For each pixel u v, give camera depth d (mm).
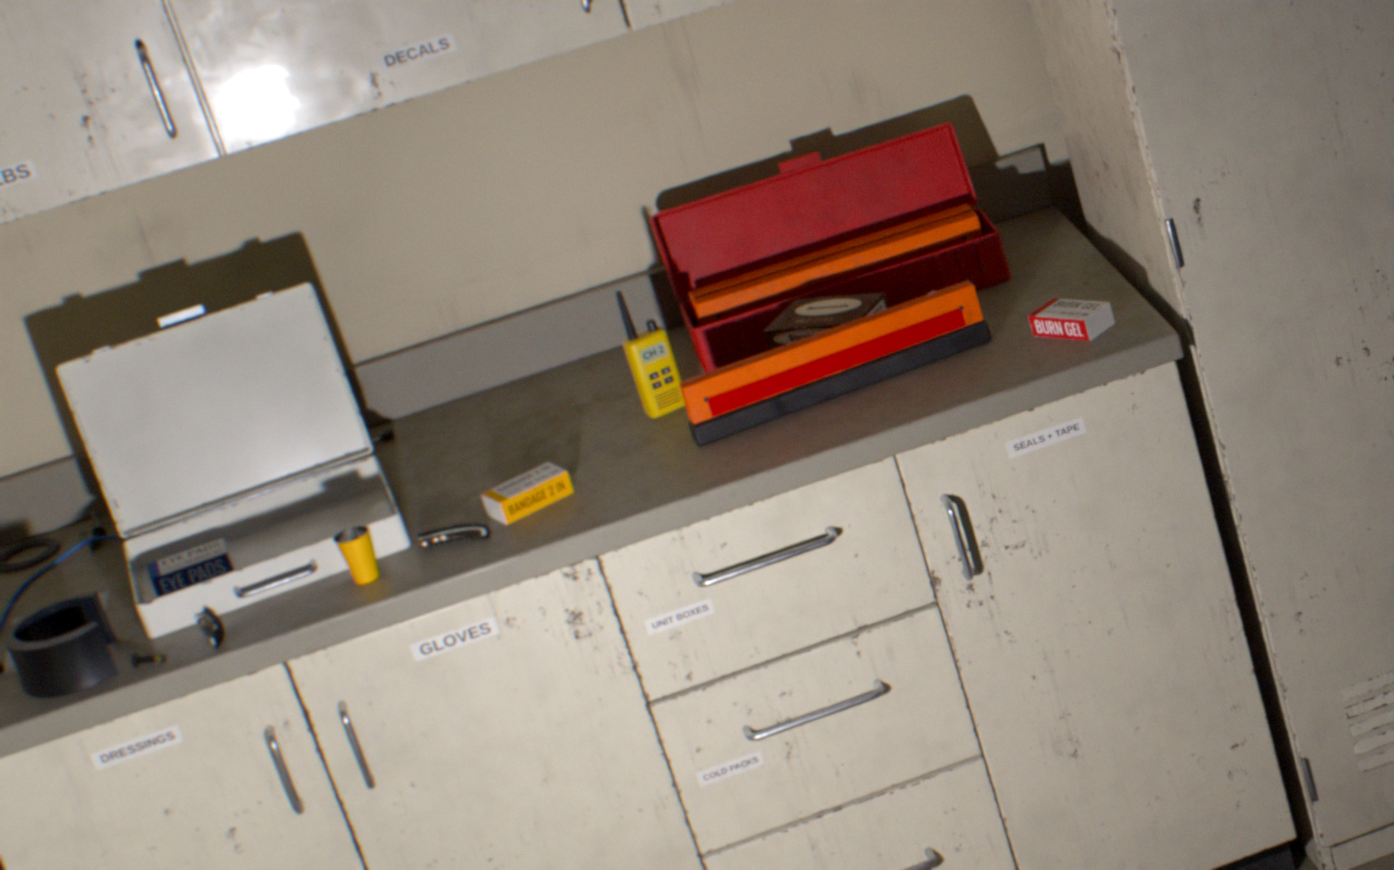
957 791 4669
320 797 4374
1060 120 4953
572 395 4810
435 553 4399
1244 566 4752
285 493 4595
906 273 4790
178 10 4271
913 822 4663
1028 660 4637
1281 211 4553
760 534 4448
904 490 4515
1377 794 4911
